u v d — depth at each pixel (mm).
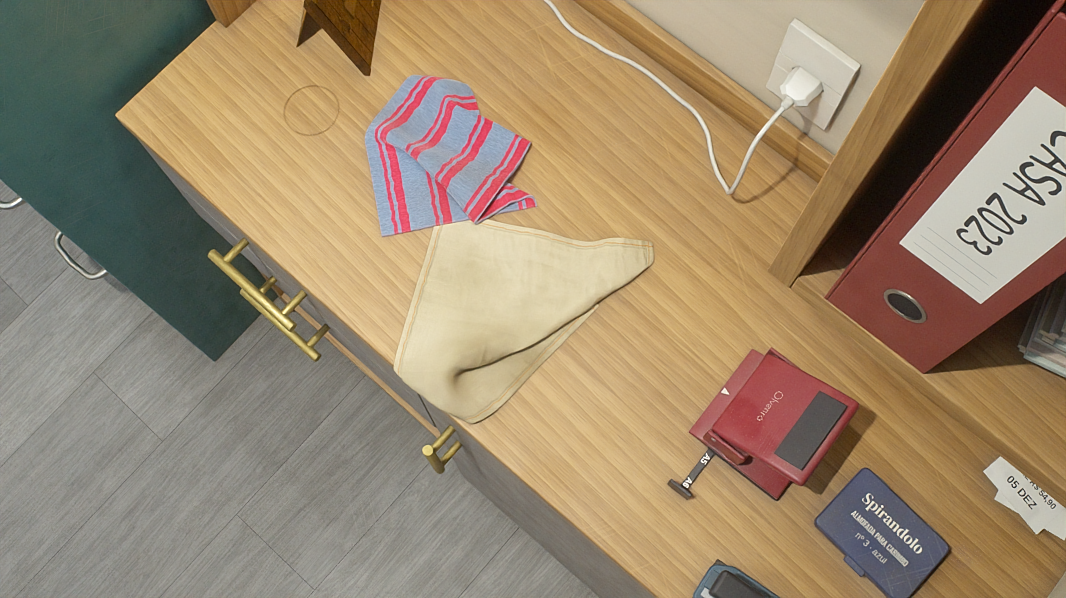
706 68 1125
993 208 448
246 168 1149
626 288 1101
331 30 1099
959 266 503
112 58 1144
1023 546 1012
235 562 1775
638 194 1134
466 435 1129
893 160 669
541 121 1162
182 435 1844
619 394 1066
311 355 1304
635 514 1028
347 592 1758
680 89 1173
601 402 1063
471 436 1065
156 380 1876
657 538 1020
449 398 1048
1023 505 1009
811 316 1089
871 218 656
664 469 1041
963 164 440
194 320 1714
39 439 1844
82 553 1781
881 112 453
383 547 1781
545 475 1041
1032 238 445
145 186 1356
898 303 577
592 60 1186
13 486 1818
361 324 1092
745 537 1019
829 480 1036
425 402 1172
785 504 1029
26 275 1942
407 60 1188
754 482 1031
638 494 1034
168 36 1197
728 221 1123
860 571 993
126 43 1147
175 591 1760
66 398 1867
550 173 1142
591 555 1186
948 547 997
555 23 1201
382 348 1083
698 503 1030
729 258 1110
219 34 1203
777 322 1087
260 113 1170
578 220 1125
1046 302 613
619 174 1141
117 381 1876
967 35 422
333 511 1801
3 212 1983
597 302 1096
